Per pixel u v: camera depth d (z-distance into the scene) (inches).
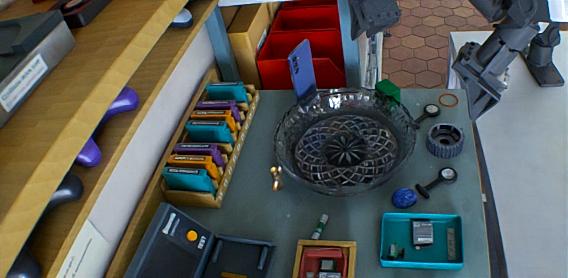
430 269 25.02
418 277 24.81
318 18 50.61
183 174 30.05
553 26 33.53
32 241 16.98
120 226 28.30
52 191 8.76
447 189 29.00
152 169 32.34
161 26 13.13
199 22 29.40
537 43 36.08
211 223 30.68
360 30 29.46
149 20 12.48
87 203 18.58
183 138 34.36
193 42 38.47
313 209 29.99
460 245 25.48
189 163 31.02
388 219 28.04
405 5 118.95
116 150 20.82
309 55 35.36
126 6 13.75
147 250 24.88
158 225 26.08
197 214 31.50
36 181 8.28
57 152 8.92
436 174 30.12
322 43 46.42
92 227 25.22
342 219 28.94
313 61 42.08
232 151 34.31
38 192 8.34
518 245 25.55
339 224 28.69
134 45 11.75
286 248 28.09
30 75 10.63
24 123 9.76
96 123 10.27
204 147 31.67
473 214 27.13
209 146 31.65
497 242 27.46
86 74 10.82
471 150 31.06
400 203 28.32
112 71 10.83
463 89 36.10
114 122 22.56
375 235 27.54
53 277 16.19
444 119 33.91
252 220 30.24
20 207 7.82
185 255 26.39
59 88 10.62
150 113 31.92
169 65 25.76
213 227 30.38
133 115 22.67
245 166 34.18
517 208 27.53
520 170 29.73
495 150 31.57
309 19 50.94
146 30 12.31
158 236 25.74
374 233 27.67
